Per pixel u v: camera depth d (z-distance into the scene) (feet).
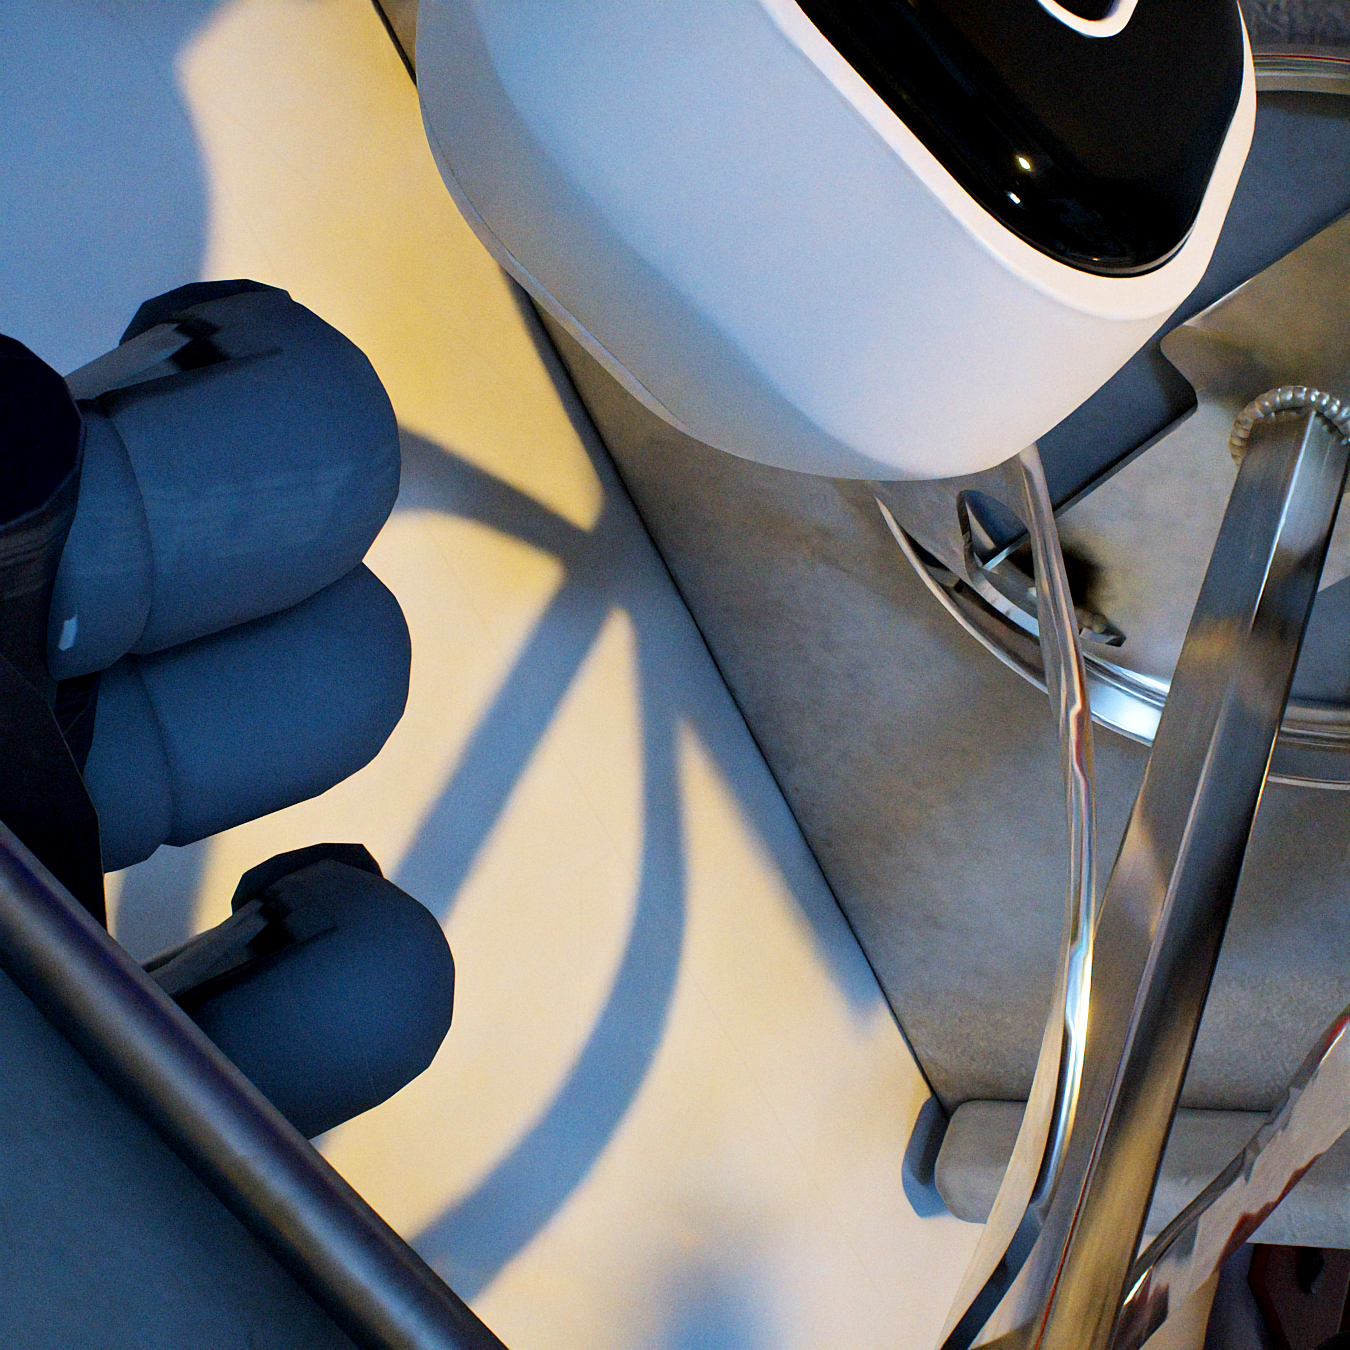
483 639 0.846
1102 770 0.940
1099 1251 0.569
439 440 0.830
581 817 0.893
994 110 0.436
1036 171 0.440
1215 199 0.495
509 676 0.859
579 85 0.436
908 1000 1.086
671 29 0.426
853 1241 1.059
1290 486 0.743
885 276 0.443
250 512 0.330
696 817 0.963
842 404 0.463
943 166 0.437
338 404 0.338
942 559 0.820
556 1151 0.869
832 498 0.891
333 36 0.791
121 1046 0.172
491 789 0.846
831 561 0.913
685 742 0.959
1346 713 0.866
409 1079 0.432
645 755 0.933
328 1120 0.423
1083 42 0.457
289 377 0.335
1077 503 0.830
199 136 0.733
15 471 0.304
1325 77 0.694
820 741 0.986
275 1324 0.169
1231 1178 0.699
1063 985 0.528
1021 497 0.621
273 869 0.440
